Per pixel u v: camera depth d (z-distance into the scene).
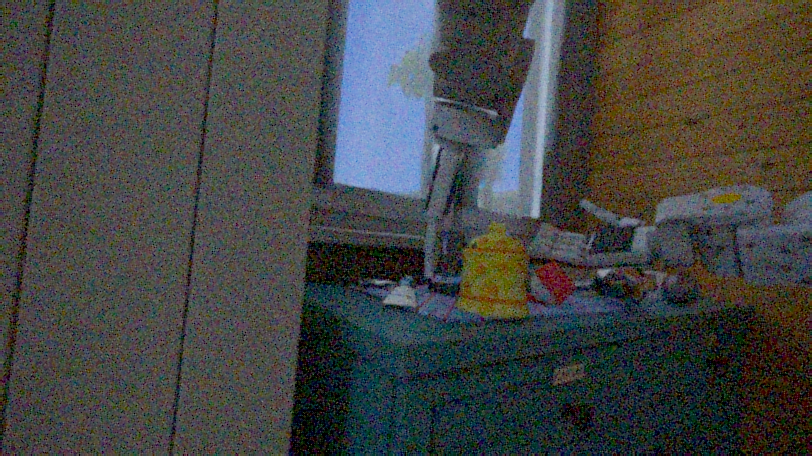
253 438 0.305
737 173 1.027
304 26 0.325
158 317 0.266
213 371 0.287
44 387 0.232
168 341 0.270
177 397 0.278
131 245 0.257
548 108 1.172
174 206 0.271
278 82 0.313
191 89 0.276
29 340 0.228
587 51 1.178
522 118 0.979
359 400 0.393
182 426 0.276
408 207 0.882
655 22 1.235
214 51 0.285
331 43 0.747
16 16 0.223
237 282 0.296
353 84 0.763
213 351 0.287
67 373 0.238
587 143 1.207
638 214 1.226
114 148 0.251
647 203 1.207
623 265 0.543
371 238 0.764
